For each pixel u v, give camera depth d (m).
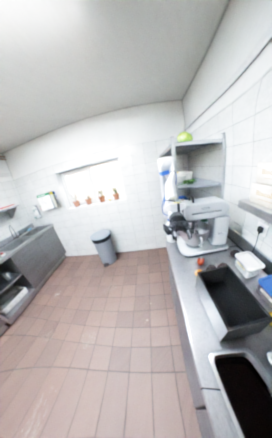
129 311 1.353
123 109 1.493
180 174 1.435
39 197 1.928
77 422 0.657
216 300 0.536
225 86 0.638
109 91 1.059
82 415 0.667
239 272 0.662
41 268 1.849
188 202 0.819
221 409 0.264
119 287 1.716
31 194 2.042
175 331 1.062
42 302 1.522
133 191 2.003
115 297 1.564
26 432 0.686
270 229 0.572
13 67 0.671
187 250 0.912
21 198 2.077
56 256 2.270
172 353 0.878
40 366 0.870
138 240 2.409
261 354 0.323
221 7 0.609
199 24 0.630
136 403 0.659
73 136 1.644
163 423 0.607
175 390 0.676
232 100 0.635
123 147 1.721
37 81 0.752
